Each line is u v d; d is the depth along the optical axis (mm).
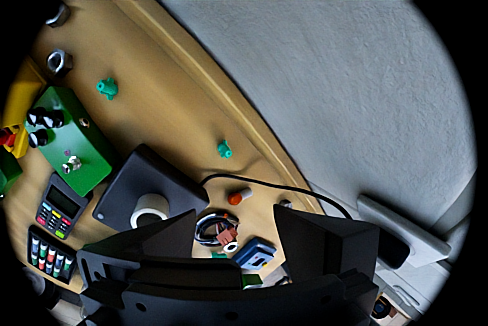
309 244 58
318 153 124
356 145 74
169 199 166
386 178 69
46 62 71
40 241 124
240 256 302
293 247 75
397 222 69
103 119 137
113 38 108
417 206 55
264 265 317
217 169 220
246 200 264
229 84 127
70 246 160
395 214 73
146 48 128
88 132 116
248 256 299
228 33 76
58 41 75
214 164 215
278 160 182
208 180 221
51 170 121
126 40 115
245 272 371
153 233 56
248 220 287
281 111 117
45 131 86
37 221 112
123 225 153
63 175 108
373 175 79
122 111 144
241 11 54
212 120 191
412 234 58
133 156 134
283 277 2824
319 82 62
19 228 101
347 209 169
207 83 132
